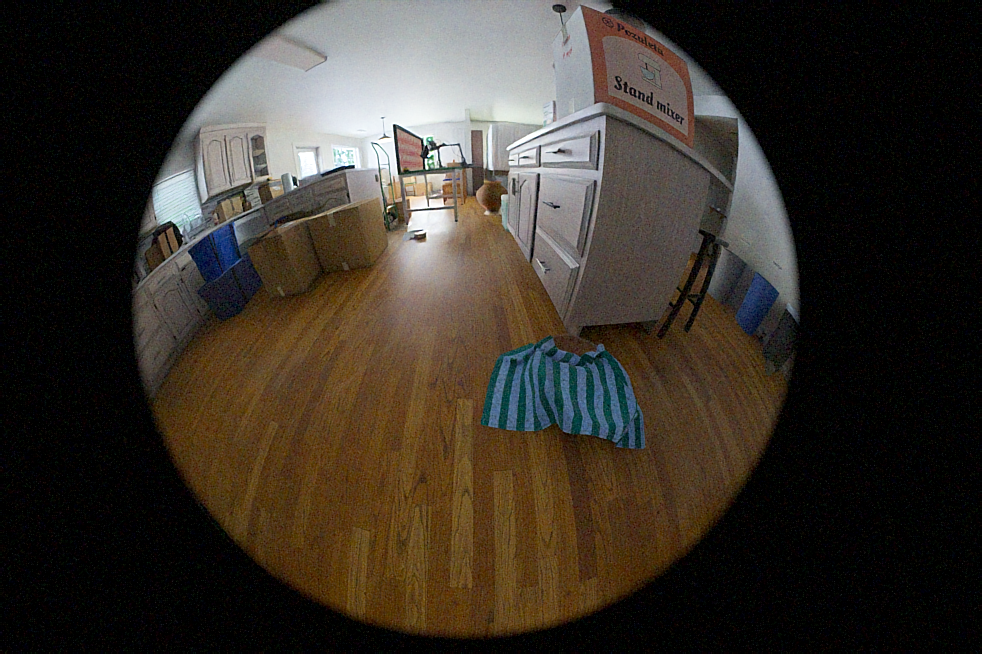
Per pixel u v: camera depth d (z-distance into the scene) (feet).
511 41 2.887
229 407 1.516
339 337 2.979
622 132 1.036
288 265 3.714
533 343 2.780
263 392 1.937
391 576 0.544
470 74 5.786
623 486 1.058
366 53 2.809
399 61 3.942
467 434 1.812
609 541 0.630
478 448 1.683
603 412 1.520
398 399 2.146
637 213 1.508
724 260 2.707
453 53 3.856
